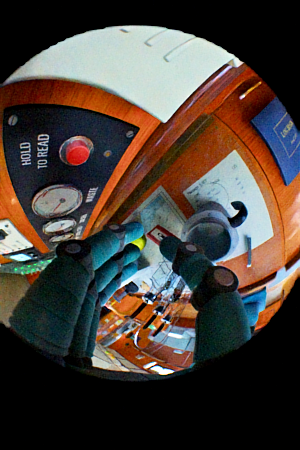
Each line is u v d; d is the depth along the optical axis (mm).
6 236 60
